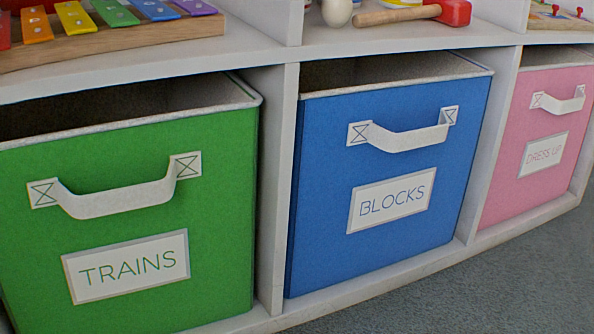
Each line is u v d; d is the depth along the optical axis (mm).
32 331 499
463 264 818
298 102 551
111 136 457
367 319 700
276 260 608
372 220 686
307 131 568
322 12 557
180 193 522
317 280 690
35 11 469
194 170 516
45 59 410
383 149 606
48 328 509
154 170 495
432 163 700
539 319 701
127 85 774
